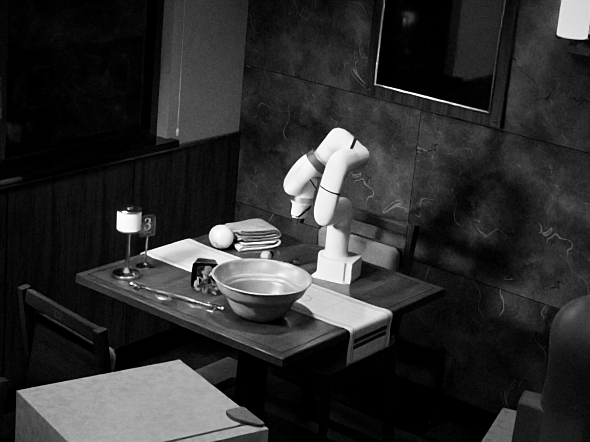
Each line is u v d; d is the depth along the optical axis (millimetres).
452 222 5349
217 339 4292
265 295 4267
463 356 5443
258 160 5906
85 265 5392
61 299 5337
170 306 4446
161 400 3563
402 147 5426
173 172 5656
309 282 4399
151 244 5667
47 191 5126
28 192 5052
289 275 4524
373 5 5352
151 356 5855
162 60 5518
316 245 5129
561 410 3478
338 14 5491
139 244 5609
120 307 5620
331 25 5523
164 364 3773
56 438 3366
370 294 4700
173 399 3575
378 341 4539
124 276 4629
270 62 5757
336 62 5544
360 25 5435
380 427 5425
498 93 5084
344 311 4531
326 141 4701
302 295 4371
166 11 5451
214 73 5715
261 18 5741
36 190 5081
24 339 4229
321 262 4793
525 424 3564
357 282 4799
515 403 5334
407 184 5446
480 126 5185
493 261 5268
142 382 3654
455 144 5270
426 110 5322
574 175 4981
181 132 5651
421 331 5547
